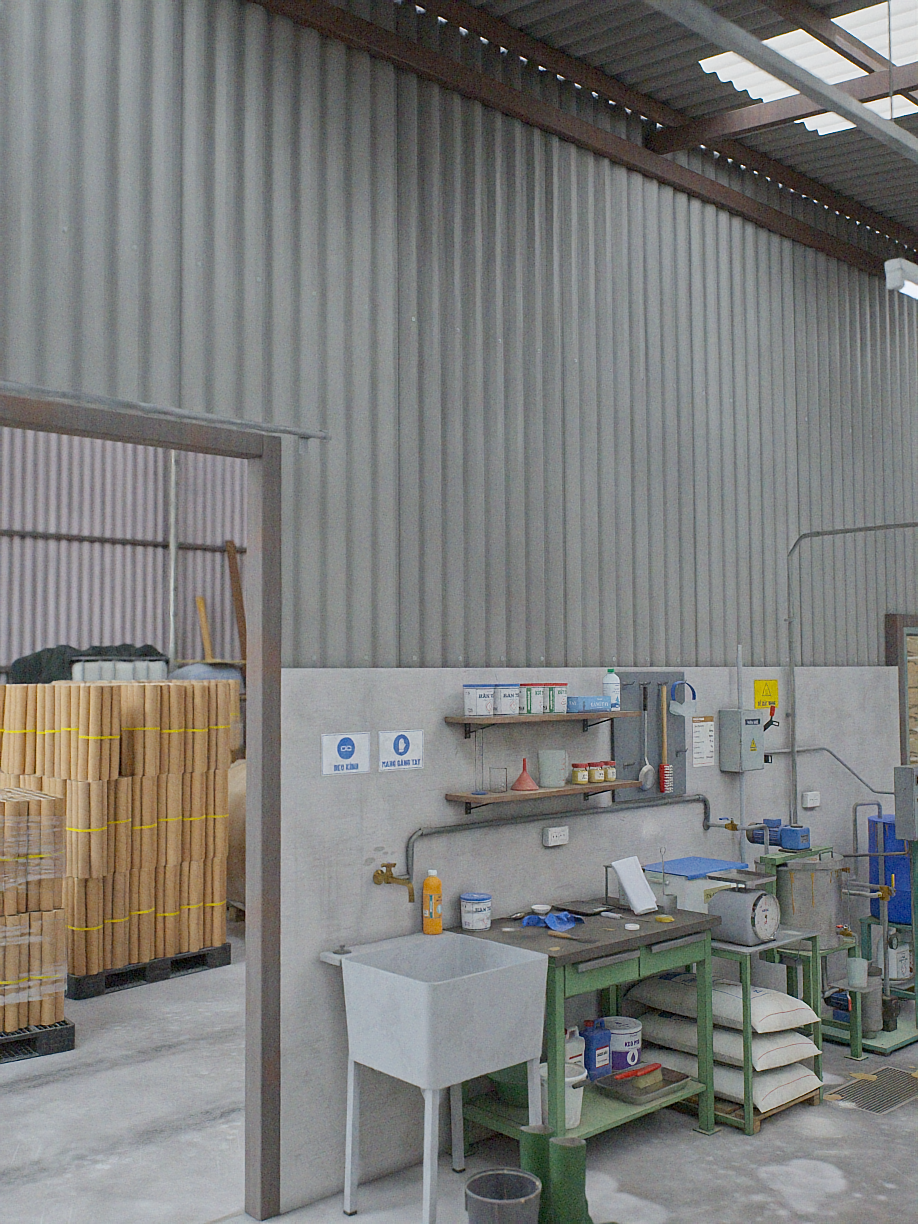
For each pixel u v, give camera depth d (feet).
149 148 13.028
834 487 22.434
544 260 17.272
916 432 24.628
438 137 15.918
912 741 27.037
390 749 14.521
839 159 20.219
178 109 13.293
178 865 23.784
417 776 14.803
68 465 39.715
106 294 12.561
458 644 15.693
